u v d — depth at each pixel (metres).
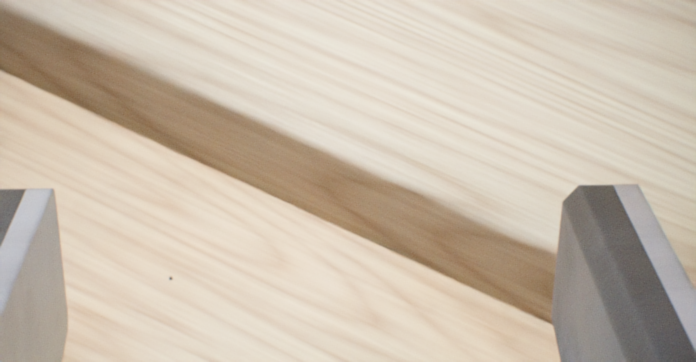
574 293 0.165
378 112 0.525
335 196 0.578
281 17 0.512
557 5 0.445
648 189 0.486
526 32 0.460
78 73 0.602
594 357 0.153
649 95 0.454
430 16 0.476
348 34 0.502
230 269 0.507
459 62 0.485
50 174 0.526
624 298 0.146
